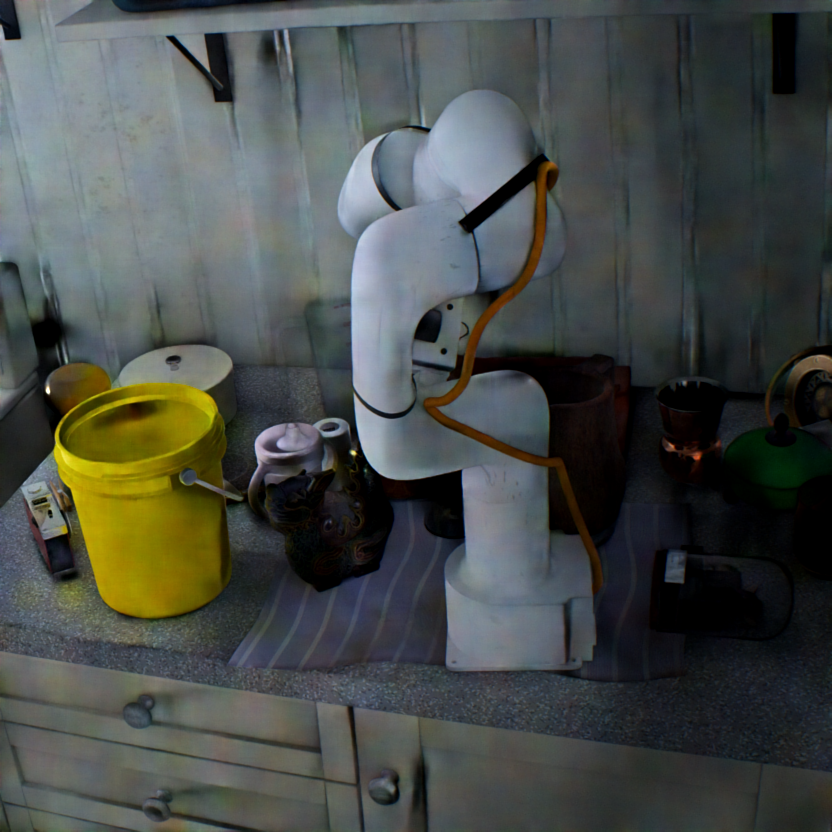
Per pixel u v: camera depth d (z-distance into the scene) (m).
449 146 1.154
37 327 2.163
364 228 1.350
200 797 1.643
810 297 1.595
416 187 1.257
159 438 1.599
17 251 2.112
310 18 1.498
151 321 2.061
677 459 1.528
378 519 1.506
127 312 2.073
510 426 1.247
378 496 1.496
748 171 1.562
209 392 1.836
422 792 1.469
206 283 1.987
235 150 1.866
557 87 1.625
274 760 1.547
